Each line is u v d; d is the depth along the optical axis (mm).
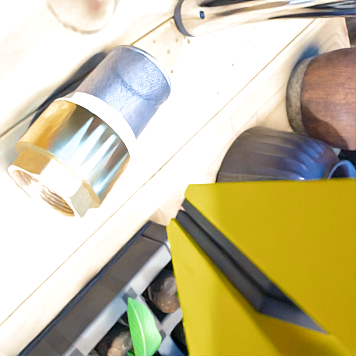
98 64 310
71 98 249
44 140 231
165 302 322
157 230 347
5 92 261
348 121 446
